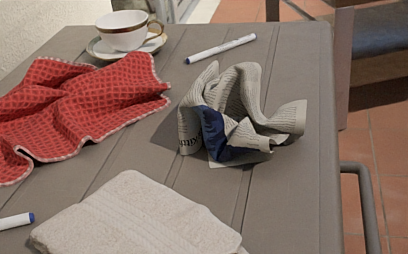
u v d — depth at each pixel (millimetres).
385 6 2069
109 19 840
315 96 654
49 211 501
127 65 724
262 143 497
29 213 484
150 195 465
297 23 891
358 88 1835
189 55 805
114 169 552
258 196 492
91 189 529
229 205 485
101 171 556
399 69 1576
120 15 846
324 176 514
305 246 431
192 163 549
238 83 562
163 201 457
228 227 427
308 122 601
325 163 533
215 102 533
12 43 913
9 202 523
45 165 571
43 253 440
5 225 477
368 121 1639
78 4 1160
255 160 543
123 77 713
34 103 647
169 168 545
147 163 557
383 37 1800
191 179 525
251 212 473
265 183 509
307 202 479
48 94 657
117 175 503
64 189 529
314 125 594
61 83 732
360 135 1574
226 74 539
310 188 496
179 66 772
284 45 806
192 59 772
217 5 2793
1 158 586
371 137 1559
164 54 817
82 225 438
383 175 1396
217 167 537
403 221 1238
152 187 476
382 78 1538
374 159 1462
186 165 547
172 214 442
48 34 1033
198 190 508
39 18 999
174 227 427
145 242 416
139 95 652
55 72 693
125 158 569
